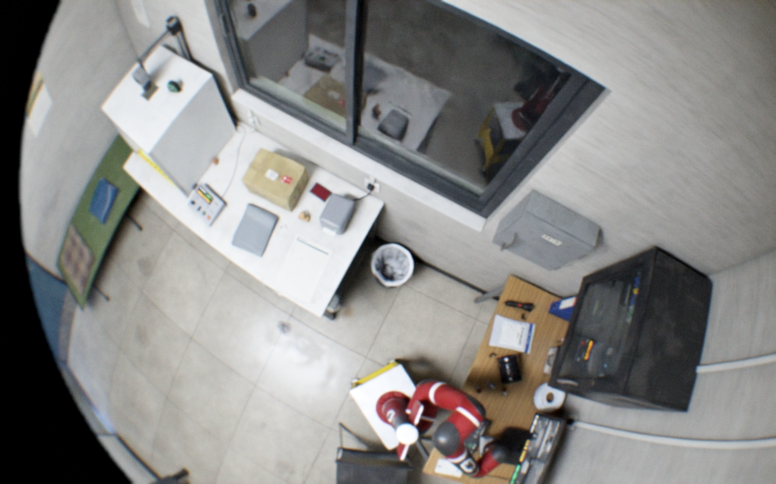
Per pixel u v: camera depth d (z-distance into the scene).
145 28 1.454
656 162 0.915
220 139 1.745
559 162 1.102
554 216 1.253
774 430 0.508
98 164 1.823
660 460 0.888
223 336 2.028
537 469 1.260
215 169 1.751
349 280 2.280
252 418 1.841
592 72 0.784
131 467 0.889
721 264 1.139
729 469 0.570
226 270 2.226
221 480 1.498
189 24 1.256
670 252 1.229
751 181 0.780
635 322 1.059
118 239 1.981
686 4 0.538
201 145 1.587
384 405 1.574
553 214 1.256
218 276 2.189
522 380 1.755
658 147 0.870
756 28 0.480
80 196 1.654
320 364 2.158
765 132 0.645
